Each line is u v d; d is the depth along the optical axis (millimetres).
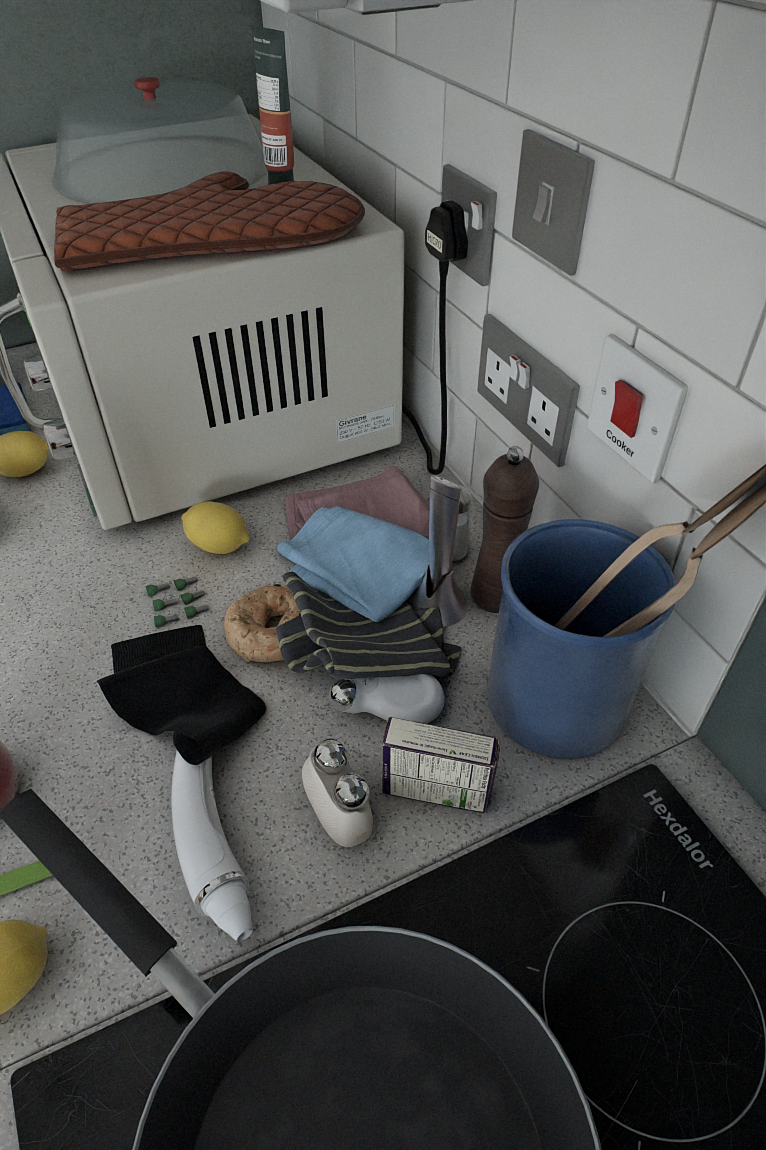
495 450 826
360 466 944
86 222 720
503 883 574
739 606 566
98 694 708
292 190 771
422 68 725
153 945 487
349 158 923
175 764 627
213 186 783
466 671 721
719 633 595
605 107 530
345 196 758
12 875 583
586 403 657
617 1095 478
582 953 539
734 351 497
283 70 757
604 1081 484
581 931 549
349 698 663
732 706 612
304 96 985
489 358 762
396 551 799
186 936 555
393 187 846
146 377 747
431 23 684
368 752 661
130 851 601
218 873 547
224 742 634
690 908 559
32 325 673
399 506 873
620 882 574
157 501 846
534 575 655
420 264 847
